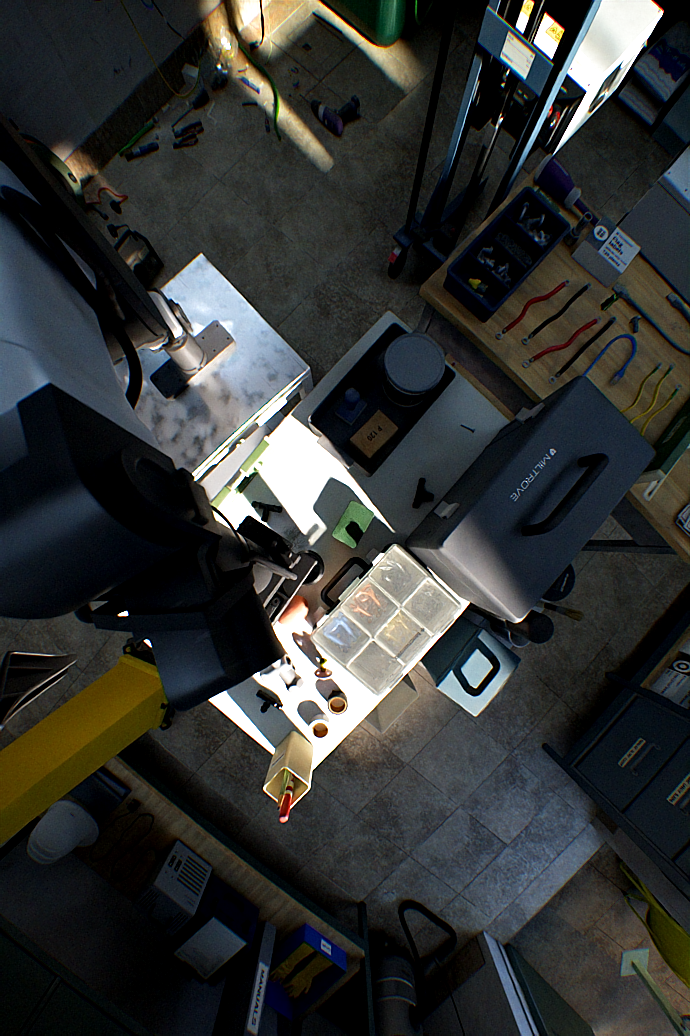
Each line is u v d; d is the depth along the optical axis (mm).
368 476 511
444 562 379
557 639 1271
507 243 445
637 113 1195
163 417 484
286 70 1197
